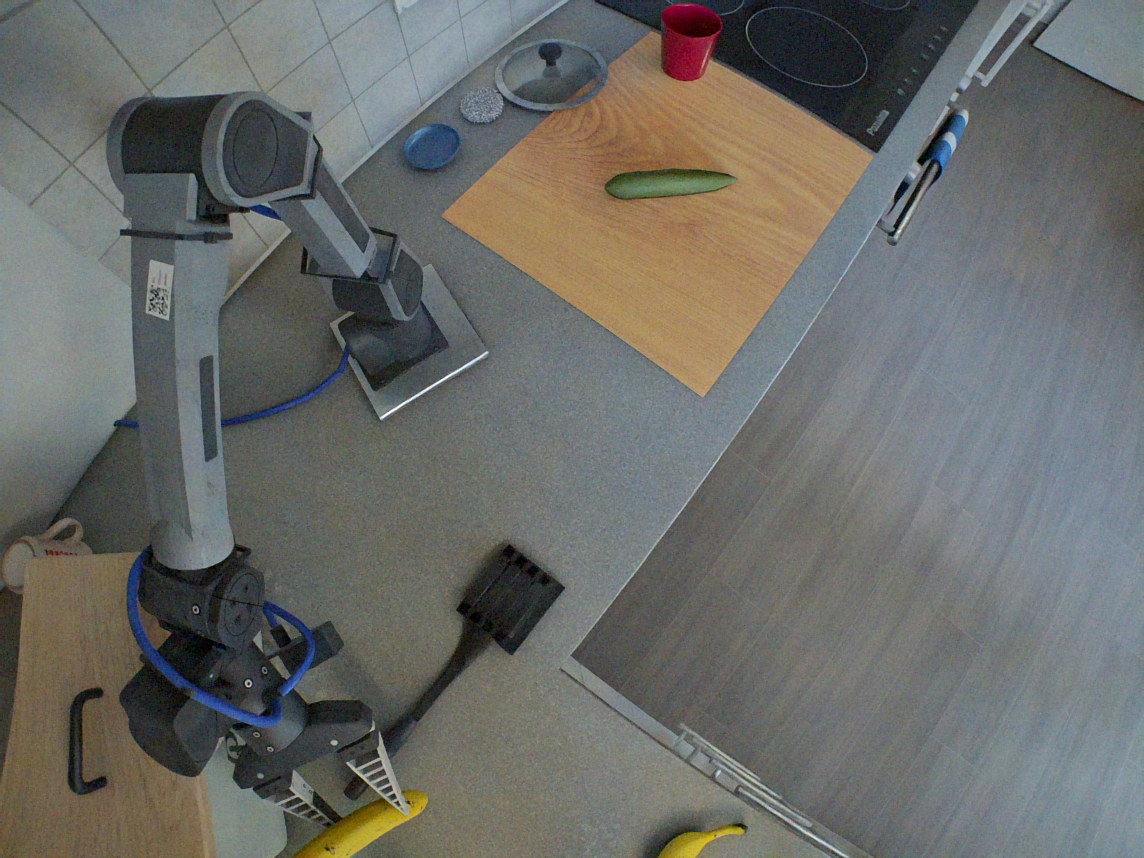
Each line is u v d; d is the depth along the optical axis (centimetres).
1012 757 129.4
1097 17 187.1
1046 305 168.4
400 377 65.5
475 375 66.6
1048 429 156.1
